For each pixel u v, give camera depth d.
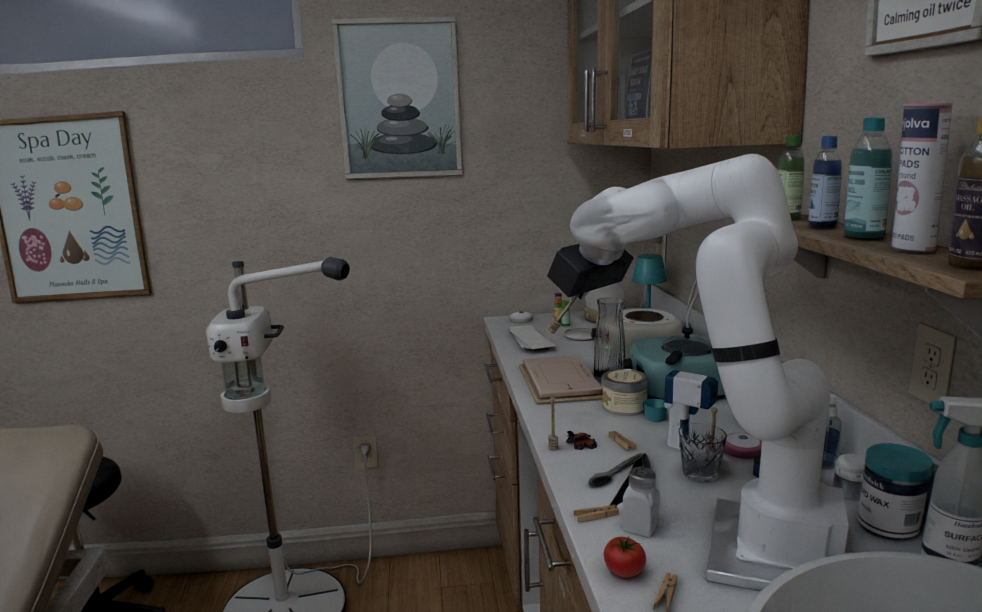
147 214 2.068
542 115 2.126
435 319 2.257
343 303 2.208
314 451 2.329
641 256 1.996
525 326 2.079
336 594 2.208
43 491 1.286
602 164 2.187
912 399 1.069
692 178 0.918
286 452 2.318
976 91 0.898
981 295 0.770
